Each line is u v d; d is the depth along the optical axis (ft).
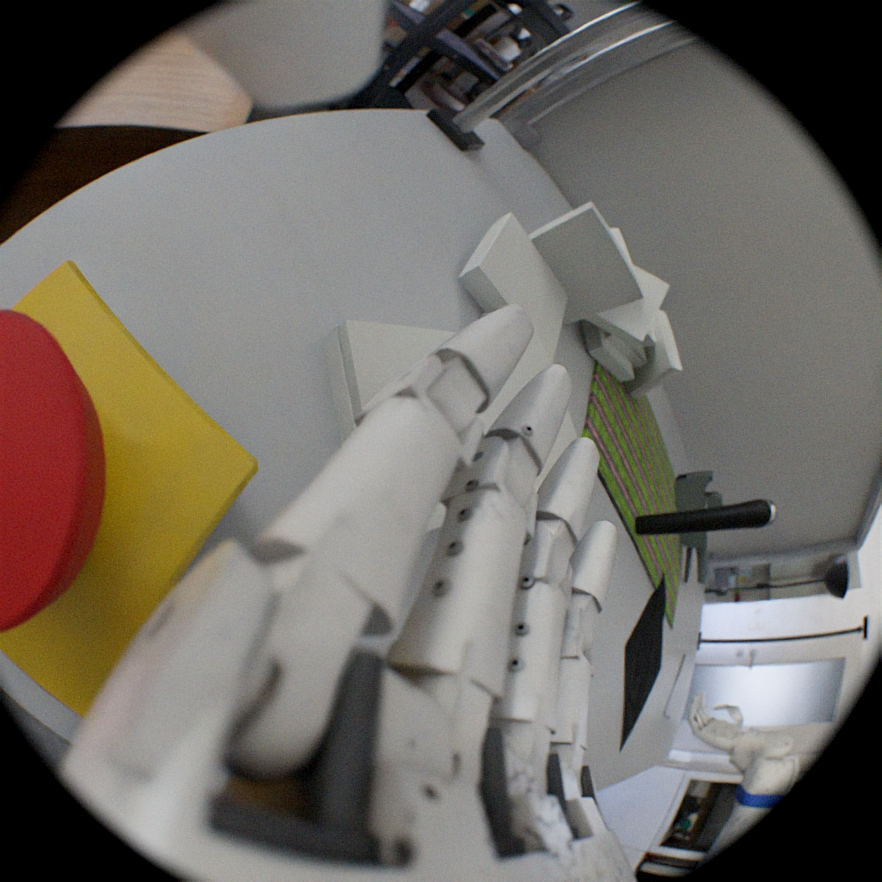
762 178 0.798
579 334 1.074
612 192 1.422
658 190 1.262
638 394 1.295
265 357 0.380
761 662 4.092
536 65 0.539
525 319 0.227
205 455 0.177
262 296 0.385
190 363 0.317
